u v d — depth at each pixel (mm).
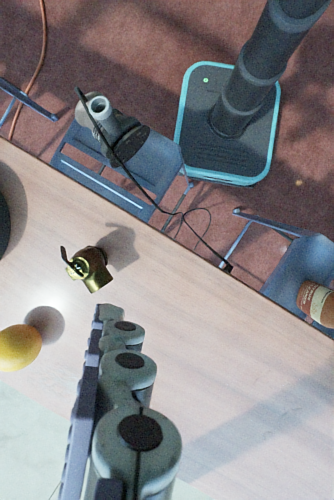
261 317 315
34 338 295
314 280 617
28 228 314
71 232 312
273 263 1370
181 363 329
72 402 346
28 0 1242
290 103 1250
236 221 1350
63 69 1281
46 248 316
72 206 308
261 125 1051
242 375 327
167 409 340
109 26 1240
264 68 580
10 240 318
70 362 337
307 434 336
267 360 323
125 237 310
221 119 936
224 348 323
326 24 1191
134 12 1225
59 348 335
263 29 493
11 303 329
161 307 319
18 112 1314
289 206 1325
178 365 329
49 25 1253
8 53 1282
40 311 329
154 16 1223
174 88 1271
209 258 1383
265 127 1051
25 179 306
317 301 526
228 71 1026
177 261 311
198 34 1225
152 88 1276
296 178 1303
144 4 1217
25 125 1331
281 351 320
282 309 313
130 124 484
